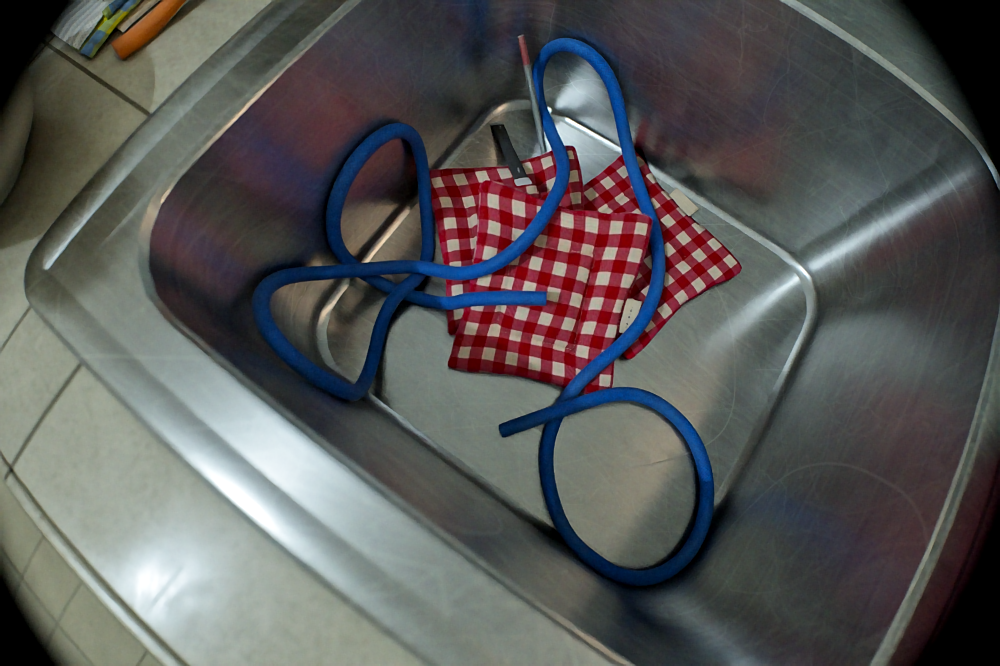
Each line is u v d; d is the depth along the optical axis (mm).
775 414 349
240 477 170
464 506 237
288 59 222
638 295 369
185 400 178
